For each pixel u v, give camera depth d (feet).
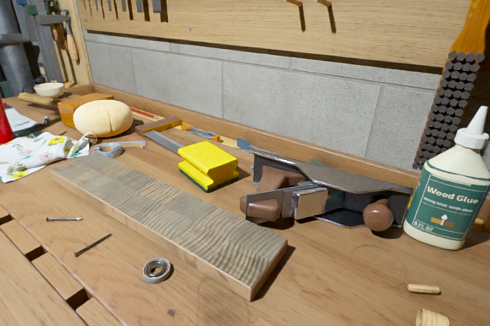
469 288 1.064
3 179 1.599
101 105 2.156
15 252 1.157
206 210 1.319
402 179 1.853
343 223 1.355
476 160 1.079
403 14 1.564
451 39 1.482
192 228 1.207
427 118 1.567
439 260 1.182
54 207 1.423
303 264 1.144
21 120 2.380
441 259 1.188
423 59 1.582
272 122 2.388
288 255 1.184
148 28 2.779
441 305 0.997
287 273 1.102
